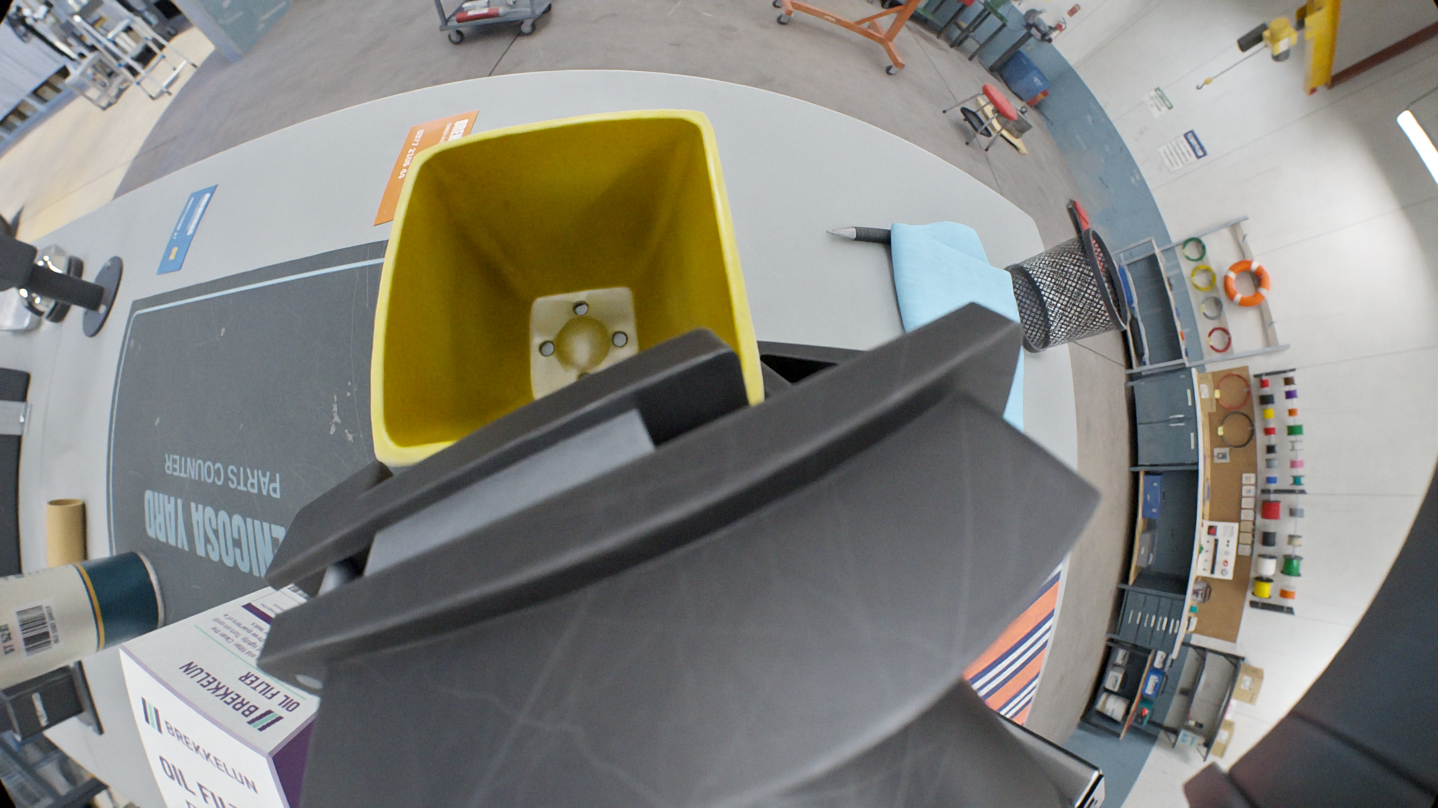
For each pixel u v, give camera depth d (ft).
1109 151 7.021
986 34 7.514
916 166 0.756
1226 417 4.104
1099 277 0.468
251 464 0.280
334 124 0.369
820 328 0.601
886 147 0.735
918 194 0.734
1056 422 0.803
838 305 0.616
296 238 0.347
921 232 0.604
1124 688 5.423
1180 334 5.446
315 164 0.357
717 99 0.622
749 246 0.587
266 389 0.308
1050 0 4.549
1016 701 0.675
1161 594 4.815
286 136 0.315
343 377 0.375
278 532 0.289
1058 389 0.826
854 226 0.620
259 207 0.300
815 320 0.600
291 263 0.337
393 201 0.423
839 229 0.614
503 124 0.497
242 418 0.279
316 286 0.360
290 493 0.312
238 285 0.280
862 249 0.650
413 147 0.437
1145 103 4.552
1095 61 5.648
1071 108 7.938
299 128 0.330
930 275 0.628
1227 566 3.255
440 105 0.459
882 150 0.727
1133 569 6.225
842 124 0.705
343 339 0.379
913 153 0.765
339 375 0.372
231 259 0.273
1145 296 7.211
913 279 0.607
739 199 0.595
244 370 0.287
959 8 6.508
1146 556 5.999
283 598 0.211
